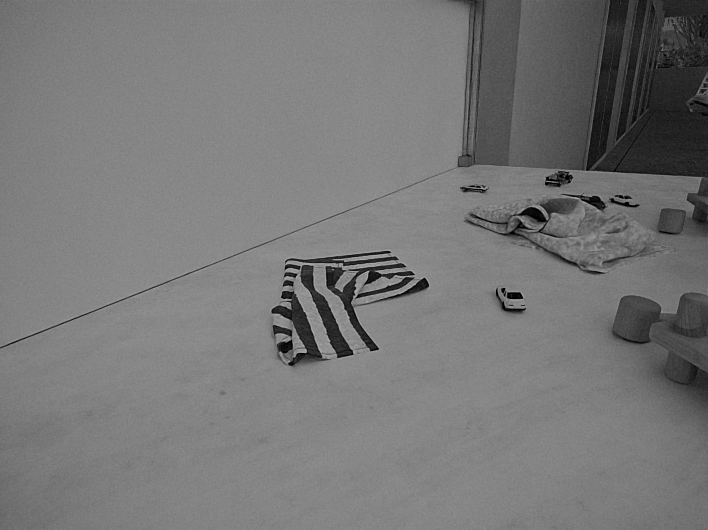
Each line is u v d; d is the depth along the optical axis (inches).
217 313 24.96
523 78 97.85
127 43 24.82
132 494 13.86
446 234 37.33
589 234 31.26
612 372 19.12
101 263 25.52
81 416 17.26
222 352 21.23
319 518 12.93
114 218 25.73
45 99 22.01
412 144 54.76
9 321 22.23
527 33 94.97
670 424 16.18
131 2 24.67
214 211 31.51
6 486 14.28
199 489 13.97
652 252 31.87
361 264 31.18
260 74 33.04
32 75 21.43
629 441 15.45
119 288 26.63
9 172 21.27
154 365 20.35
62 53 22.31
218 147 30.94
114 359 20.89
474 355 20.53
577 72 150.10
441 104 59.86
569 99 145.96
